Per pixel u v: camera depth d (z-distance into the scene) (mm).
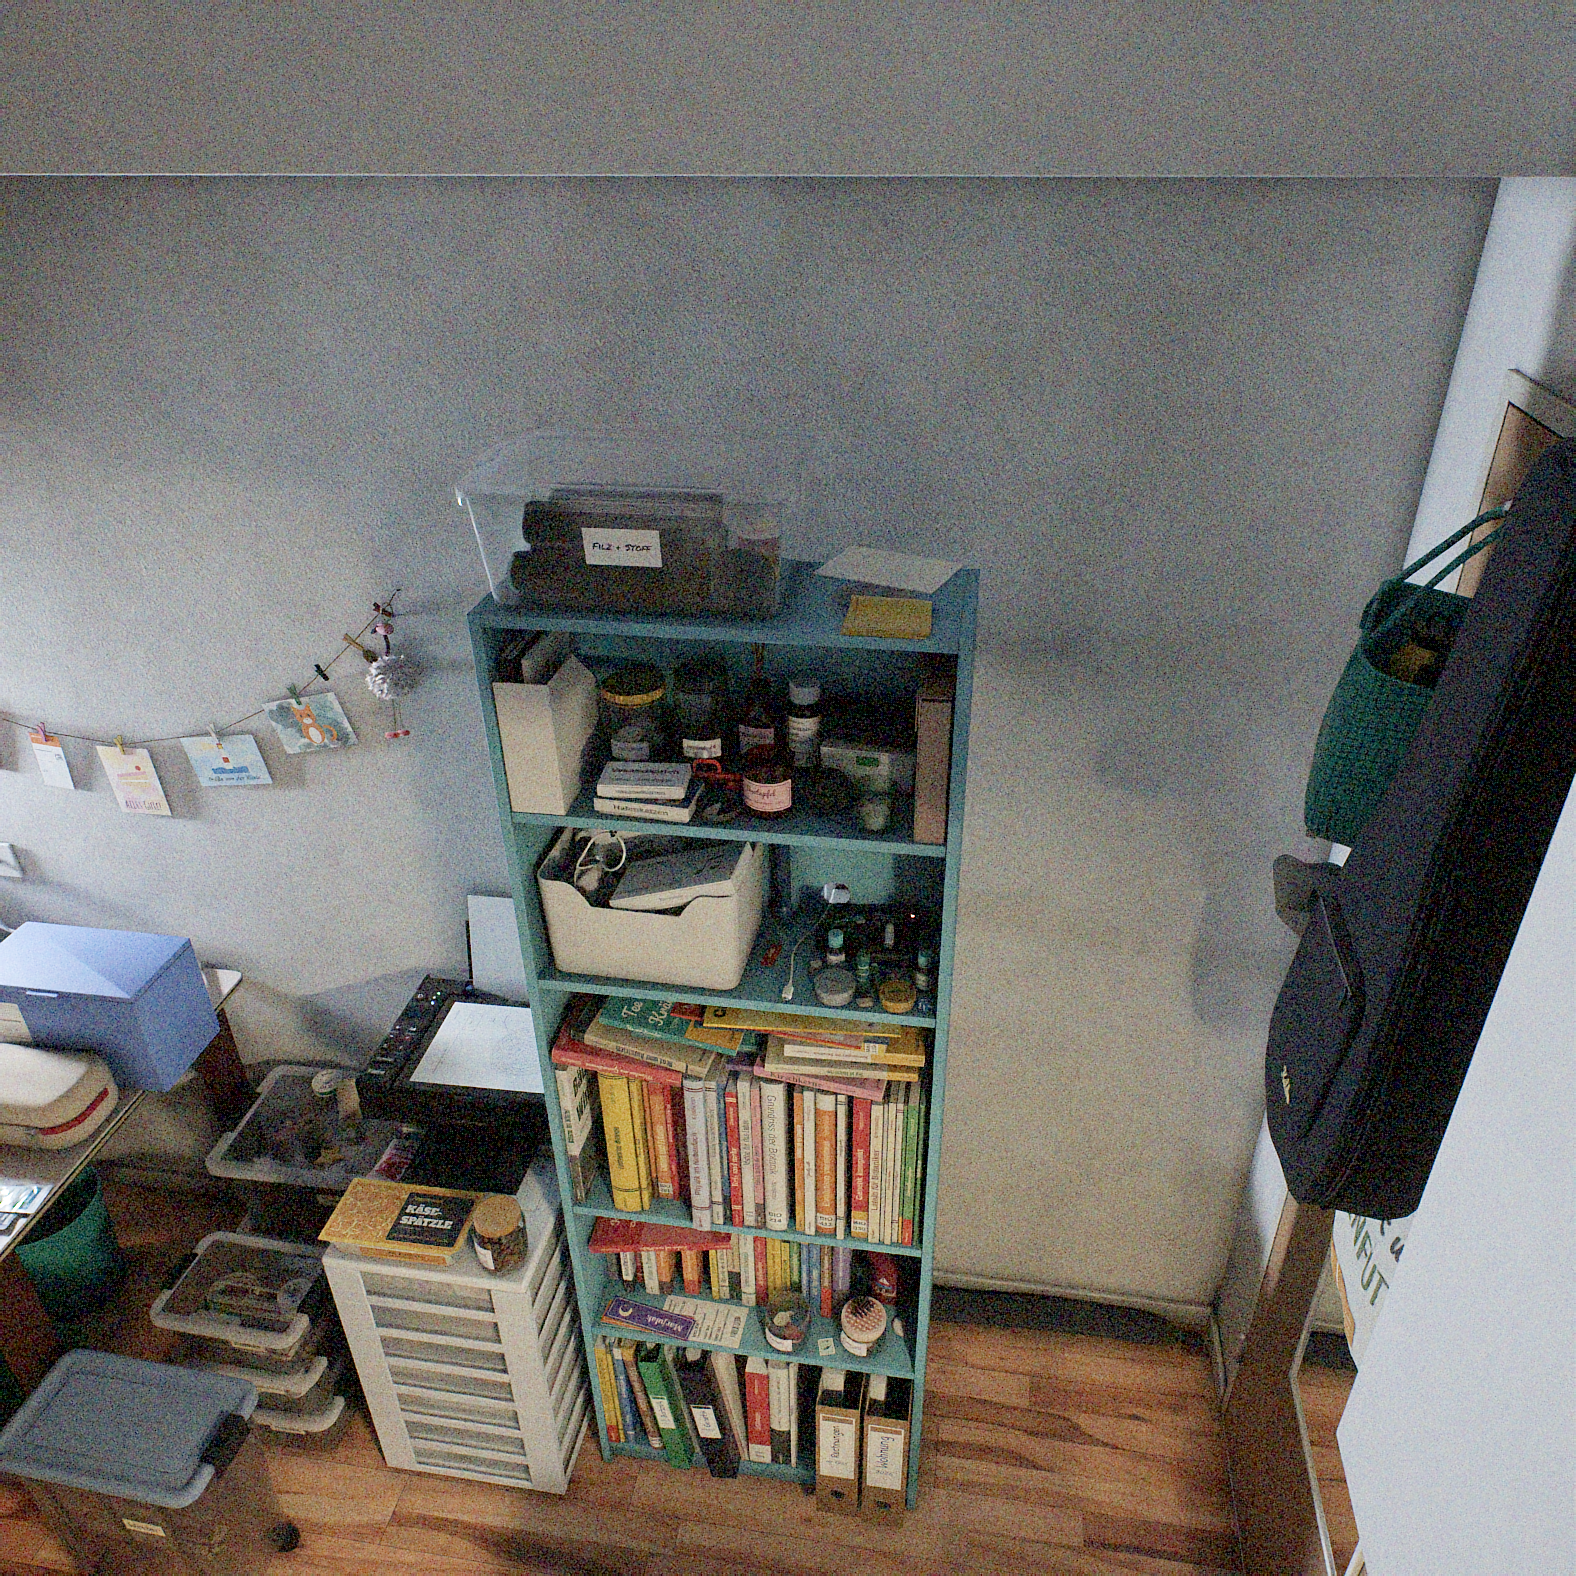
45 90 1426
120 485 1987
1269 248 1544
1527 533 910
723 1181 1890
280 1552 2194
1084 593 1814
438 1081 2114
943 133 1298
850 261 1633
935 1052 1669
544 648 1538
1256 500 1704
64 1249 2510
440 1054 2173
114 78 1407
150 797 2305
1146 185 1531
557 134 1360
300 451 1904
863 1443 2141
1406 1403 735
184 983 2198
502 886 2286
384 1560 2180
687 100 1322
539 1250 2024
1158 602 1802
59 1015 2112
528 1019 2252
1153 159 1278
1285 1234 2039
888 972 1729
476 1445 2258
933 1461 2323
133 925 2499
